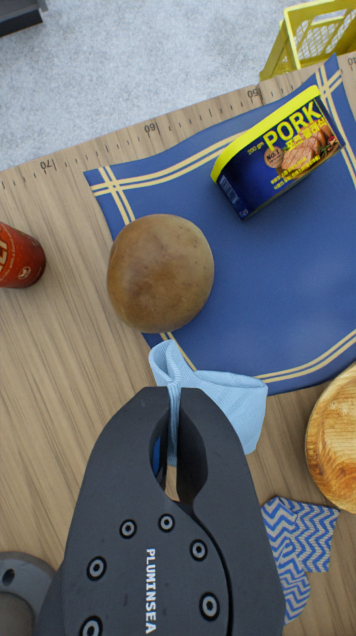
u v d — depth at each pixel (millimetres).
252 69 1073
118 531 79
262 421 234
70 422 250
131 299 173
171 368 170
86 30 1036
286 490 265
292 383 255
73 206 234
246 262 243
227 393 220
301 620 279
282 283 244
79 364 246
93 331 244
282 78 231
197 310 192
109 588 67
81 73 1049
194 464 130
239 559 74
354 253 246
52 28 1030
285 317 247
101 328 244
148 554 74
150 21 1043
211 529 81
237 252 242
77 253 237
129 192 234
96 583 68
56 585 75
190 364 249
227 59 1066
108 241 237
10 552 257
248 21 1057
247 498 91
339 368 255
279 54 906
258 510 87
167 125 231
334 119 235
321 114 185
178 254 170
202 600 66
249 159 185
